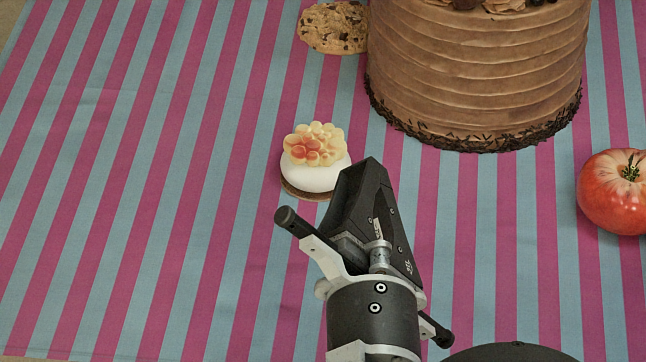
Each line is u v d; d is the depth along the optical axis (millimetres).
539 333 1144
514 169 1304
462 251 1218
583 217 1253
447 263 1207
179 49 1449
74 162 1308
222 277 1192
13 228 1238
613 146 1331
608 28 1483
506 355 590
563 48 1281
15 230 1236
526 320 1155
